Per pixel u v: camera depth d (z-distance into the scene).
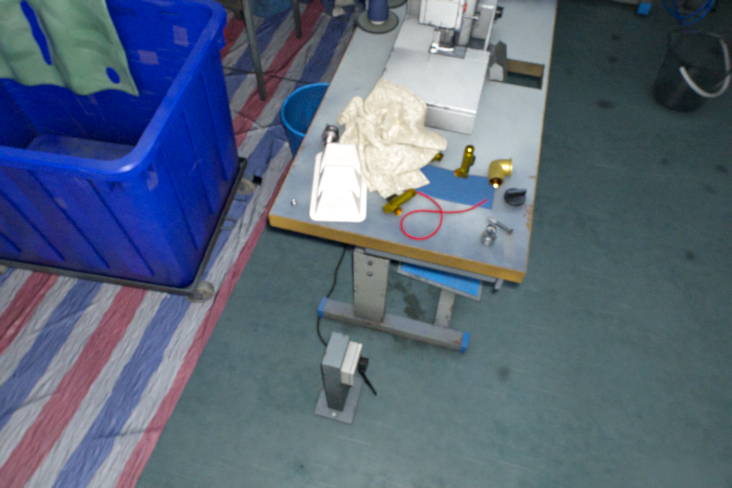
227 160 1.834
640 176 2.232
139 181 1.287
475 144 1.268
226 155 1.815
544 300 1.892
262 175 2.216
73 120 2.037
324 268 1.960
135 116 1.961
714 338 1.815
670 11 2.914
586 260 1.991
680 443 1.616
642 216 2.111
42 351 1.766
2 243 1.652
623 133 2.378
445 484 1.545
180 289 1.717
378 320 1.757
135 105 1.917
